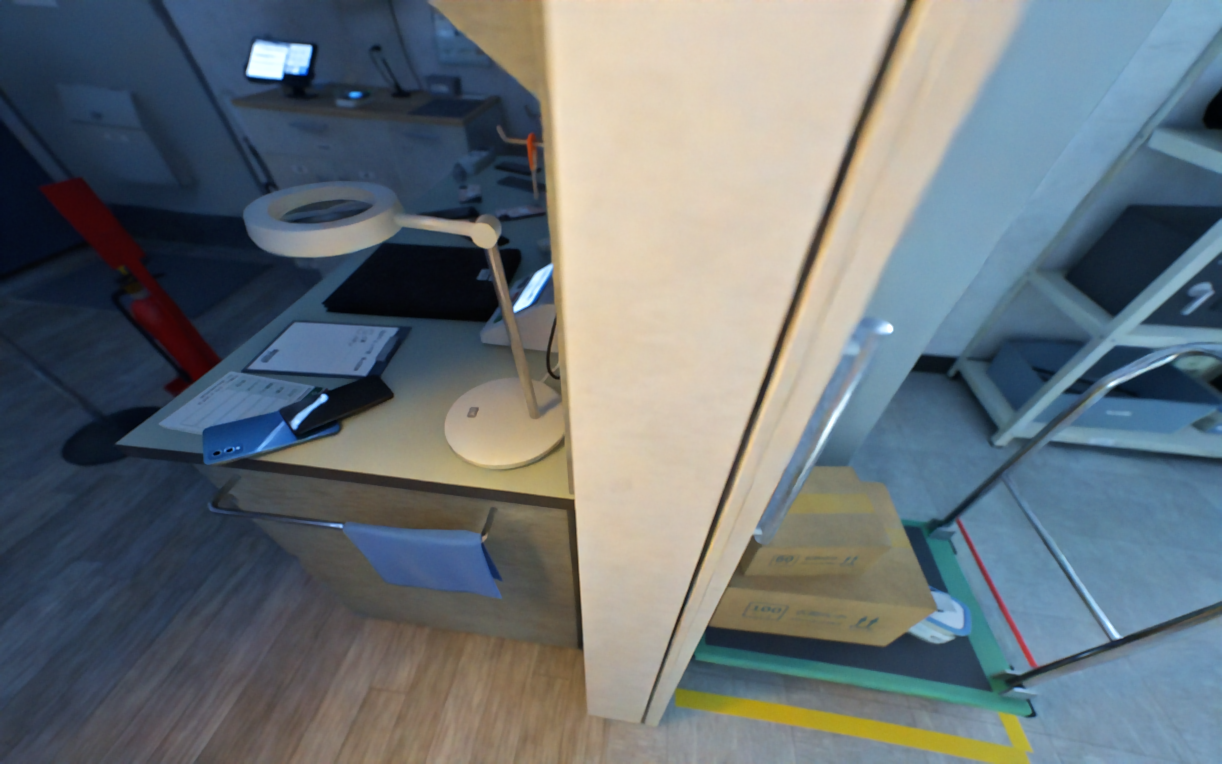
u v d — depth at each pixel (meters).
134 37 2.115
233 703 1.153
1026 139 0.742
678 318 0.280
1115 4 0.635
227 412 0.720
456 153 1.807
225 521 1.512
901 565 1.012
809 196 0.220
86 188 1.436
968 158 0.767
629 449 0.376
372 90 2.018
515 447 0.663
